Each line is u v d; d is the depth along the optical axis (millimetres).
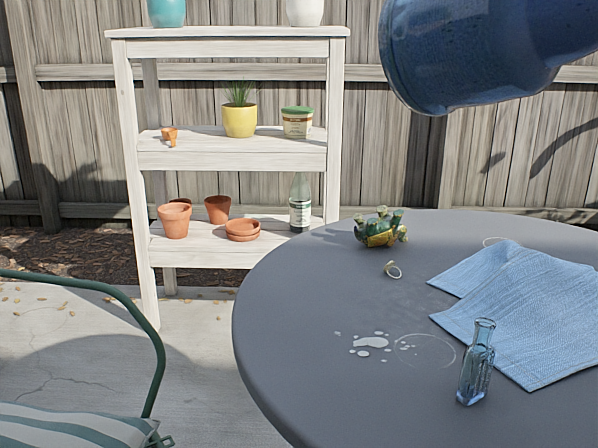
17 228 2696
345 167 2521
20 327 1835
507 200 2551
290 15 1502
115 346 1735
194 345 1742
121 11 2282
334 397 476
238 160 1554
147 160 1566
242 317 602
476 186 2531
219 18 2278
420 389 485
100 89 2422
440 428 438
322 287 666
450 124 2316
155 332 776
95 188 2619
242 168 1563
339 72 1438
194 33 1405
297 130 1603
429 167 2501
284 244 787
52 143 2536
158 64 2329
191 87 2403
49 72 2361
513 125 2403
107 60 2369
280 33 1396
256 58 2341
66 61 2379
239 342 556
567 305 584
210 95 2415
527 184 2513
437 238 806
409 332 572
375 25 2262
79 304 1983
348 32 1387
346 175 2537
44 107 2461
